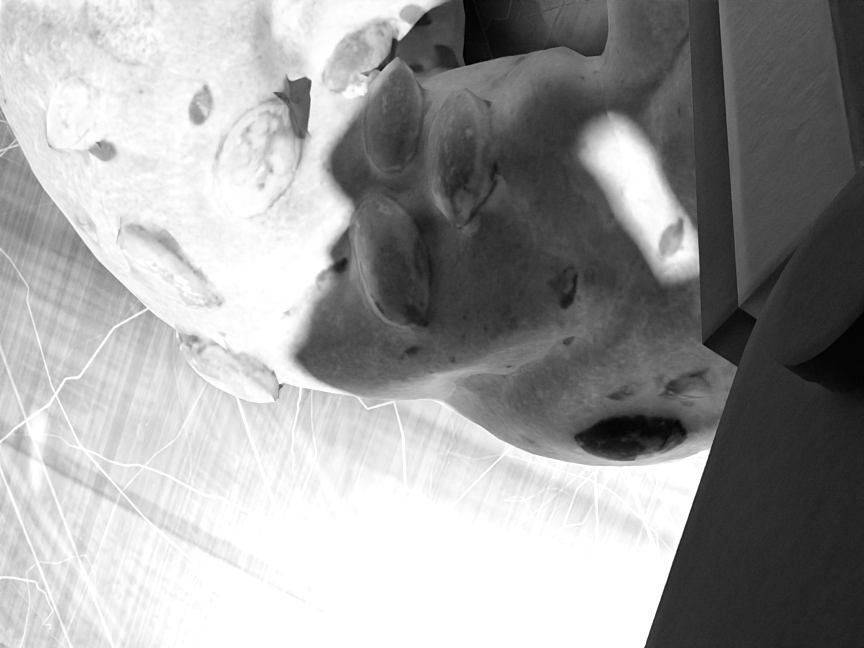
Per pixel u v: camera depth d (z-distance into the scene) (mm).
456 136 164
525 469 192
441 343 167
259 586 202
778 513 51
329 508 199
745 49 72
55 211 202
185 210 168
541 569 193
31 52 168
